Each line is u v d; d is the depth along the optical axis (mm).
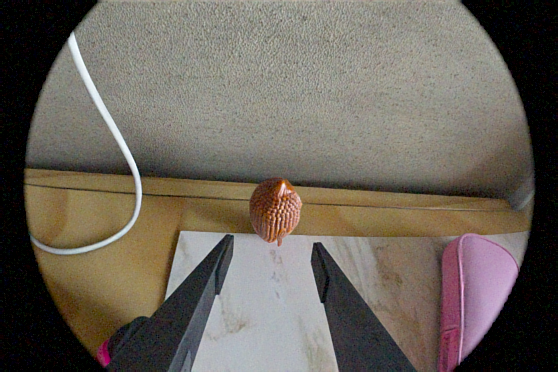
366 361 52
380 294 188
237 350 146
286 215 159
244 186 250
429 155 264
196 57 171
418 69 184
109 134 218
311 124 225
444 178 300
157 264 178
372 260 209
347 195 265
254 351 147
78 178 220
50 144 219
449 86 196
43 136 209
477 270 177
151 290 164
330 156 259
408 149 256
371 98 205
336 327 75
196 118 213
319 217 237
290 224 165
